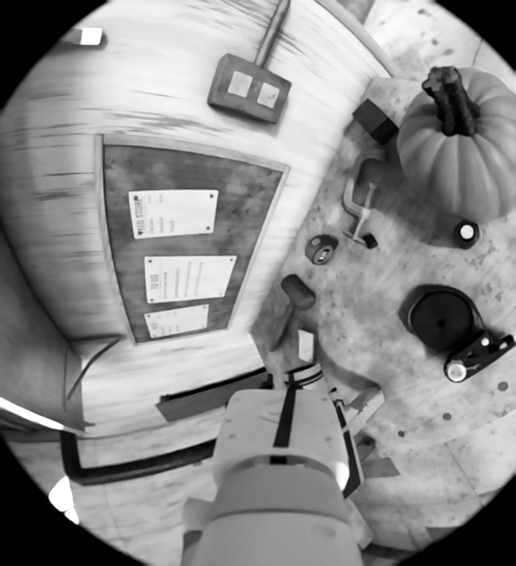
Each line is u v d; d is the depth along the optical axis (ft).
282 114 1.013
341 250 1.431
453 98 0.286
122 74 0.499
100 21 0.249
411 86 0.754
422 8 1.321
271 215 1.525
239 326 2.658
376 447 1.120
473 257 0.695
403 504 2.584
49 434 3.188
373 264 1.215
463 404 0.674
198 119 0.845
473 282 0.700
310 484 0.202
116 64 0.449
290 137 1.153
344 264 1.417
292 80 0.864
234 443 0.335
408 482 2.712
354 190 1.278
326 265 1.567
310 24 0.608
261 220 1.536
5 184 0.432
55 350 1.035
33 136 0.419
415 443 0.869
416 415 0.908
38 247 0.758
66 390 1.020
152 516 3.148
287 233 1.812
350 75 0.927
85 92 0.459
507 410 0.451
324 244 1.360
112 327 1.545
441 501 1.836
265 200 1.417
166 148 0.850
